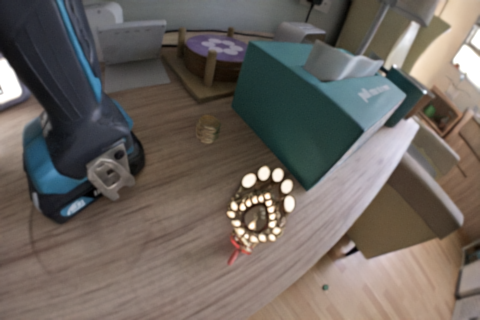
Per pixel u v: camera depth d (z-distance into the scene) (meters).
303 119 0.141
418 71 1.591
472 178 1.020
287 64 0.137
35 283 0.063
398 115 0.270
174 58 0.243
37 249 0.077
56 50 0.050
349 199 0.169
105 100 0.095
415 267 0.881
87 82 0.072
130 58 0.228
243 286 0.104
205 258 0.111
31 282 0.062
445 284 0.795
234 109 0.209
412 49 0.747
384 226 0.627
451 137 1.168
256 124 0.188
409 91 0.235
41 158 0.069
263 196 0.150
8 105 0.124
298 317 0.647
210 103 0.209
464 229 1.128
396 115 0.271
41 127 0.078
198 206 0.132
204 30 0.362
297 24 0.277
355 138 0.111
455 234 1.159
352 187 0.180
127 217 0.113
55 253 0.081
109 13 0.172
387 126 0.293
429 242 1.040
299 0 0.407
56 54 0.051
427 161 0.814
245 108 0.193
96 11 0.162
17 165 0.102
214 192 0.143
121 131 0.097
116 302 0.078
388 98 0.166
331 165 0.133
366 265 0.859
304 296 0.715
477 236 0.954
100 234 0.100
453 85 1.198
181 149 0.160
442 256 0.967
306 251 0.128
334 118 0.119
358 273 0.823
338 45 0.595
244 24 0.421
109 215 0.110
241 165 0.165
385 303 0.712
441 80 1.385
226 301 0.096
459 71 1.150
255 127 0.190
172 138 0.165
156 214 0.121
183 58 0.247
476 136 0.939
